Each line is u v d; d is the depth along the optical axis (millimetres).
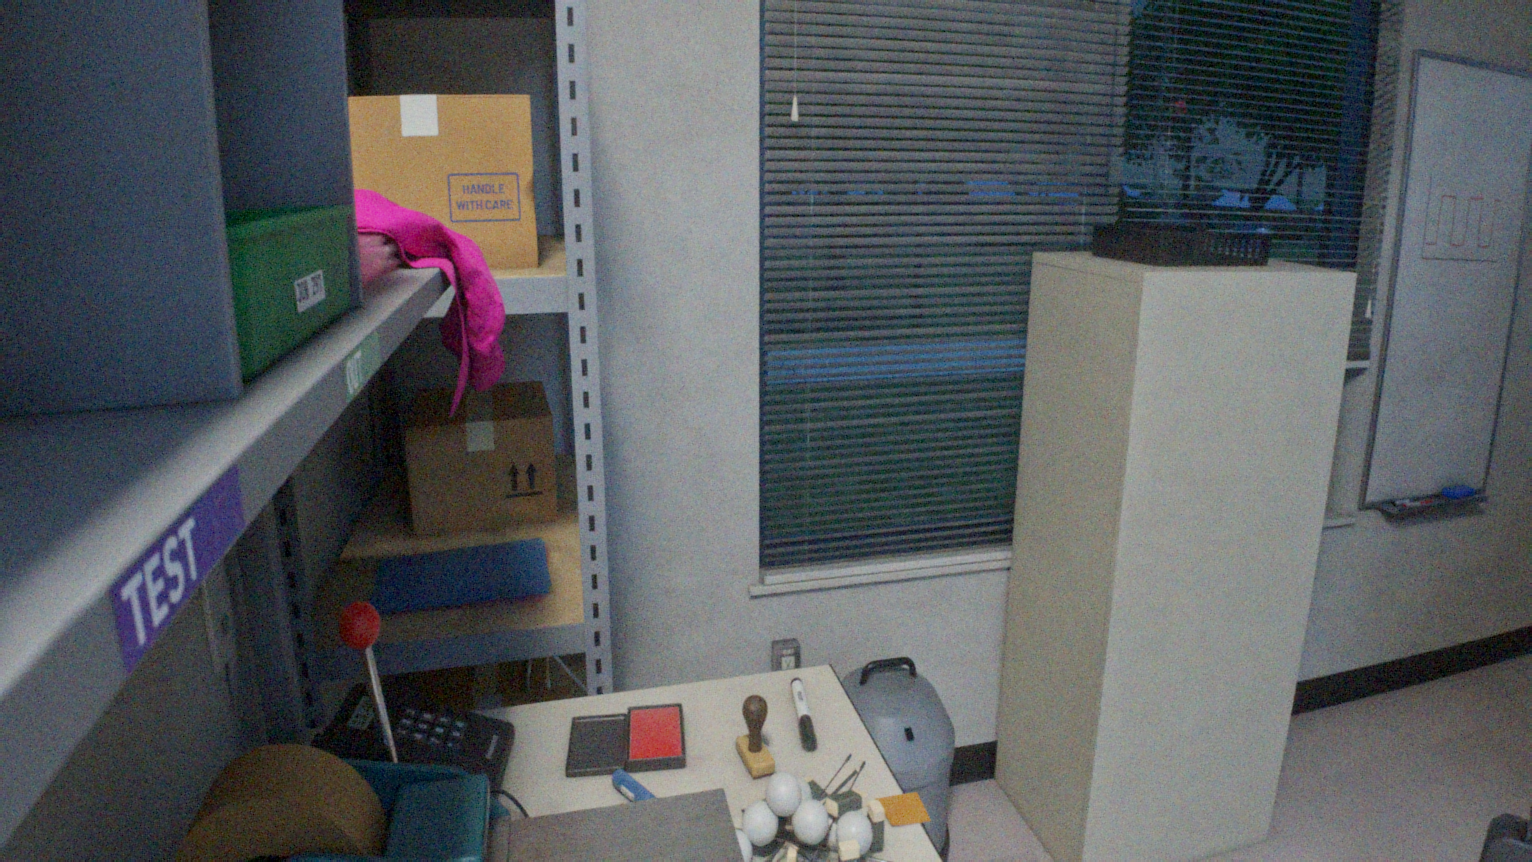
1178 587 2025
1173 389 1897
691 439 2158
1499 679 3019
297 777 670
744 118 2015
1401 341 2633
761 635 2328
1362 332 2642
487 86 1868
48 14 250
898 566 2357
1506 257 2679
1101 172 2260
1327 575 2787
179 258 277
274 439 271
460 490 1574
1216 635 2090
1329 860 2230
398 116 1147
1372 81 2512
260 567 1005
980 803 2505
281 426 279
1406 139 2476
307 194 477
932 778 2071
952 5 2065
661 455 2149
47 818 594
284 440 281
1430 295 2624
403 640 1214
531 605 1316
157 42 261
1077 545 2114
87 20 254
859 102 2069
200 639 918
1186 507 1978
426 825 702
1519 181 2625
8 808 121
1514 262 2694
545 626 1259
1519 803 2371
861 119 2067
